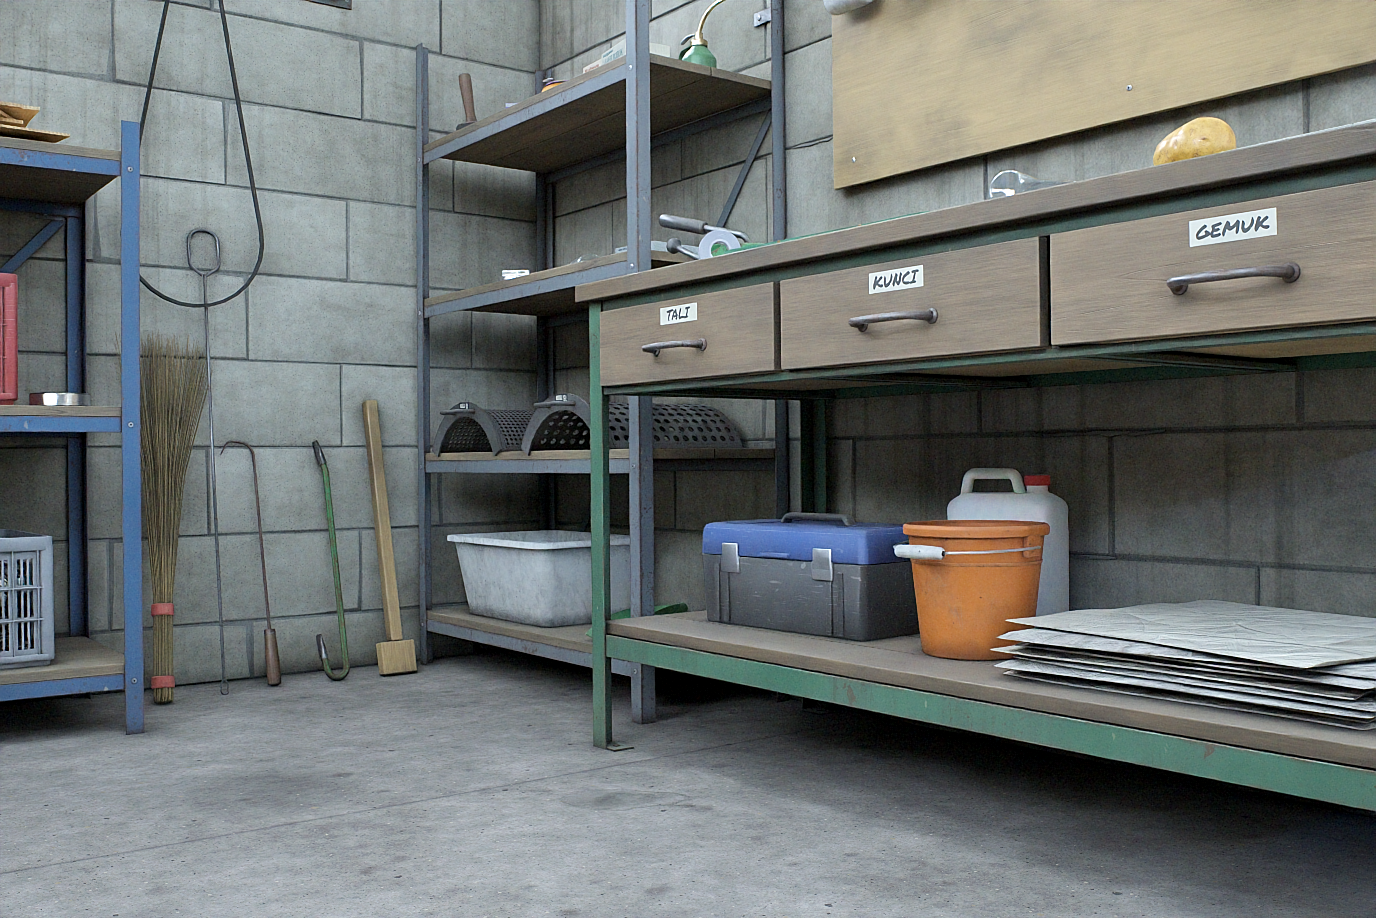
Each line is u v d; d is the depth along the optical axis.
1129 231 1.450
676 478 3.125
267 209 3.146
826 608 2.099
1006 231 1.608
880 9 2.522
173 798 1.995
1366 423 1.820
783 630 2.188
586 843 1.755
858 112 2.574
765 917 1.462
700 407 2.933
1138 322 1.442
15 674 2.349
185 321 3.024
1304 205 1.287
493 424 3.021
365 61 3.306
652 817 1.882
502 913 1.481
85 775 2.141
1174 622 1.690
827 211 2.698
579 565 2.999
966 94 2.352
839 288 1.823
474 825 1.846
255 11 3.127
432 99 3.423
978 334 1.625
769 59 2.844
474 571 3.201
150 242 2.975
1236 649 1.455
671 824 1.845
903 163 2.478
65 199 2.813
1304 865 1.611
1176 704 1.500
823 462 2.675
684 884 1.581
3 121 2.405
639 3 2.555
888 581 2.082
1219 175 1.353
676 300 2.128
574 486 3.488
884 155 2.518
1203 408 2.020
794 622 2.165
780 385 2.399
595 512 2.347
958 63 2.366
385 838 1.782
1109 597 2.161
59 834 1.794
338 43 3.260
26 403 2.810
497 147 3.266
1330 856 1.644
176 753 2.308
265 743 2.392
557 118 2.995
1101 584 2.174
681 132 3.074
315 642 3.219
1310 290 1.283
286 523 3.174
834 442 2.688
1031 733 1.583
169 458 2.907
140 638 2.483
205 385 3.027
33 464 2.819
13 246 2.794
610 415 2.727
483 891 1.559
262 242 3.091
